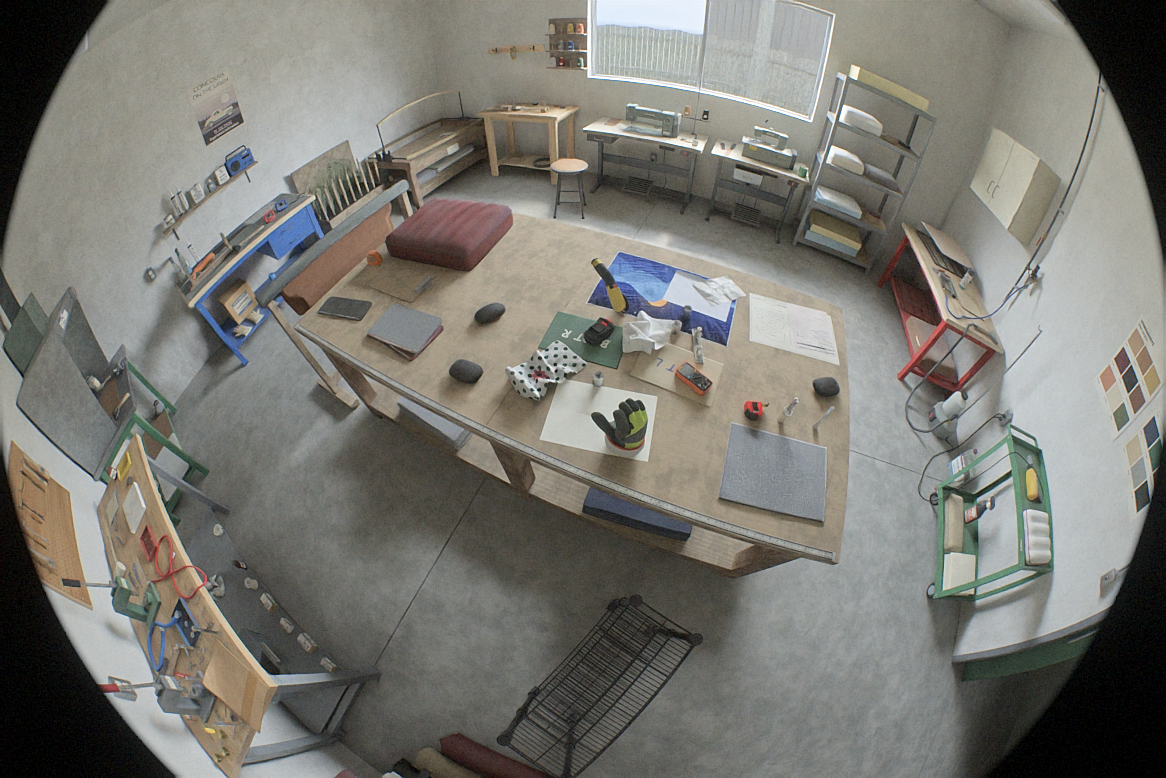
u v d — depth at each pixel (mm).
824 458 1029
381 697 1064
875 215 2705
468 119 4192
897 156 2422
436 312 1472
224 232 2239
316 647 1061
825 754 755
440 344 1360
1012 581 743
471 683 1187
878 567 1411
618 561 1606
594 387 1236
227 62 1450
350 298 1550
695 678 1200
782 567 1516
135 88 721
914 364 2078
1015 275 1399
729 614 1394
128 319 1434
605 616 1430
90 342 1018
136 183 1164
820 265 3131
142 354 1634
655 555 1619
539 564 1597
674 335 1383
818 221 3140
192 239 1925
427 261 1672
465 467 1921
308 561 1476
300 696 856
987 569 1006
